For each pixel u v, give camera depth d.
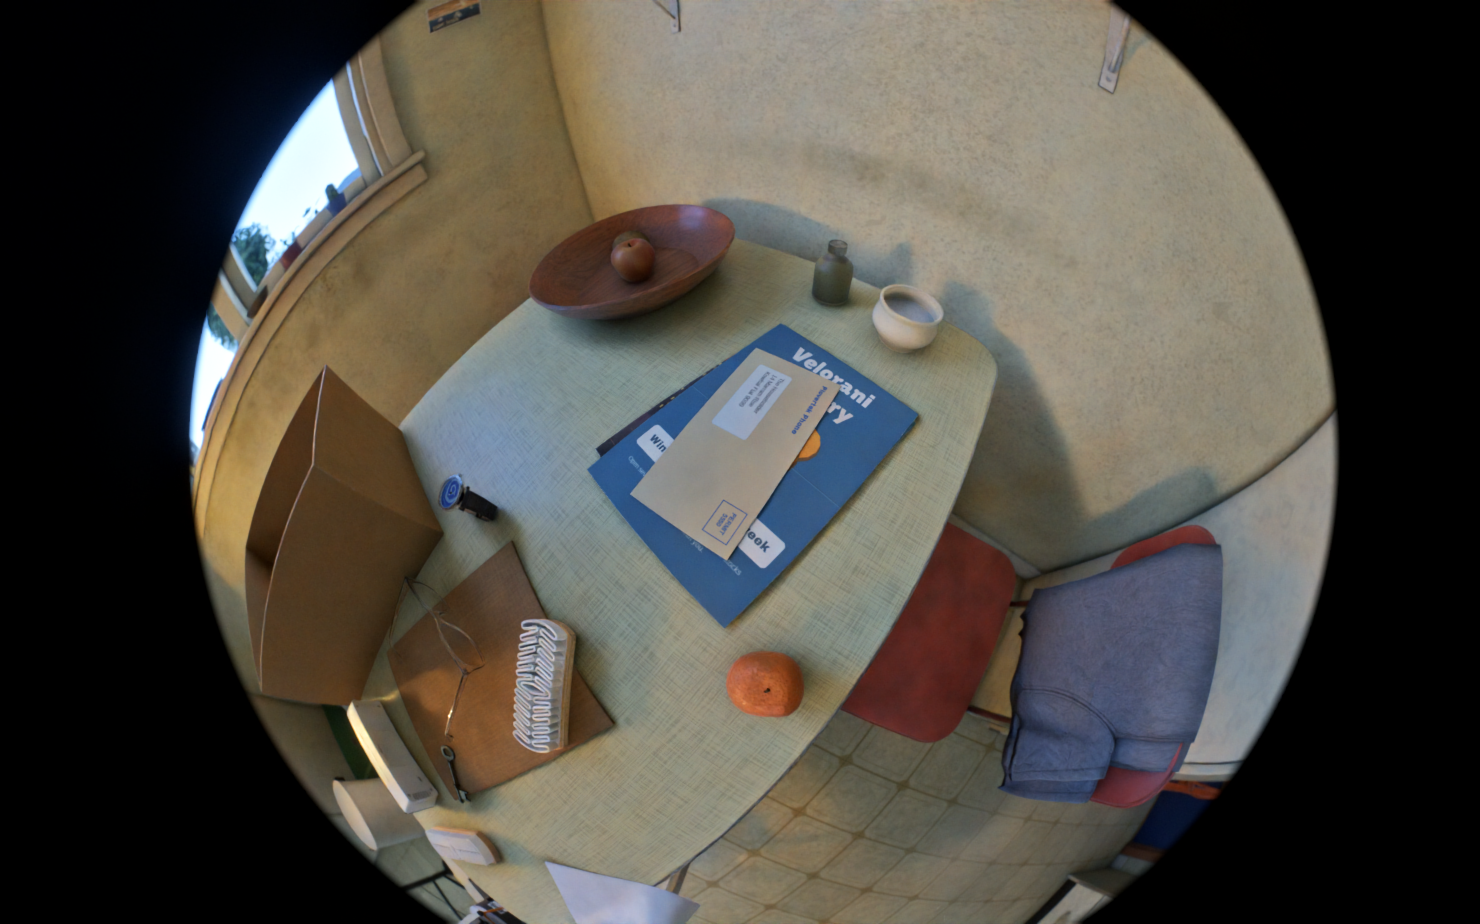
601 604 0.258
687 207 0.484
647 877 0.117
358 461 0.184
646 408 0.358
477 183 0.484
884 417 0.344
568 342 0.418
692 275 0.366
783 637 0.249
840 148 0.385
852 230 0.505
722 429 0.335
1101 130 0.124
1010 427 0.598
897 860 0.448
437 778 0.124
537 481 0.315
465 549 0.273
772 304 0.443
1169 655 0.125
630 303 0.353
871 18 0.164
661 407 0.352
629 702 0.217
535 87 0.387
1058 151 0.194
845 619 0.255
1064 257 0.302
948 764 0.634
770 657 0.209
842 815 0.578
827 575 0.273
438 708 0.174
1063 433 0.506
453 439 0.342
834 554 0.282
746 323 0.423
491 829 0.108
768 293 0.457
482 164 0.456
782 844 0.526
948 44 0.154
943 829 0.495
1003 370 0.520
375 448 0.236
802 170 0.454
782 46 0.255
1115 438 0.415
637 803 0.167
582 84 0.416
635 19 0.235
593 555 0.279
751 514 0.292
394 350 0.534
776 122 0.391
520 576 0.260
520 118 0.436
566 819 0.144
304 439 0.167
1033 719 0.274
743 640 0.247
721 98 0.383
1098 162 0.163
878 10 0.147
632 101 0.441
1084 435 0.470
